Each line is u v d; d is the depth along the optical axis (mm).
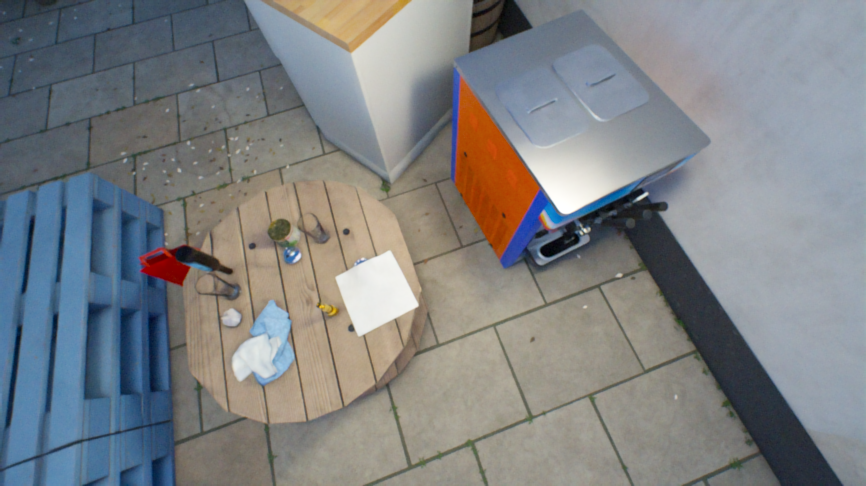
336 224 1237
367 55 1163
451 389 1521
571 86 1048
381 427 1475
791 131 933
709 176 1212
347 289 1142
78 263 1360
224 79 2290
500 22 2311
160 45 2440
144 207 1788
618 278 1682
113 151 2097
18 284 1343
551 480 1380
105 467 1181
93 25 2551
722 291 1319
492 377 1533
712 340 1439
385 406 1505
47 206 1466
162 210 1916
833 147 859
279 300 1138
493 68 1097
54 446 1116
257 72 2302
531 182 987
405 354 1547
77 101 2266
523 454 1418
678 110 1007
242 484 1416
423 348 1591
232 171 2007
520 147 979
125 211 1651
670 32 1174
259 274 1176
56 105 2260
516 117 1011
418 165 1973
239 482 1419
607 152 961
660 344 1558
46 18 2603
